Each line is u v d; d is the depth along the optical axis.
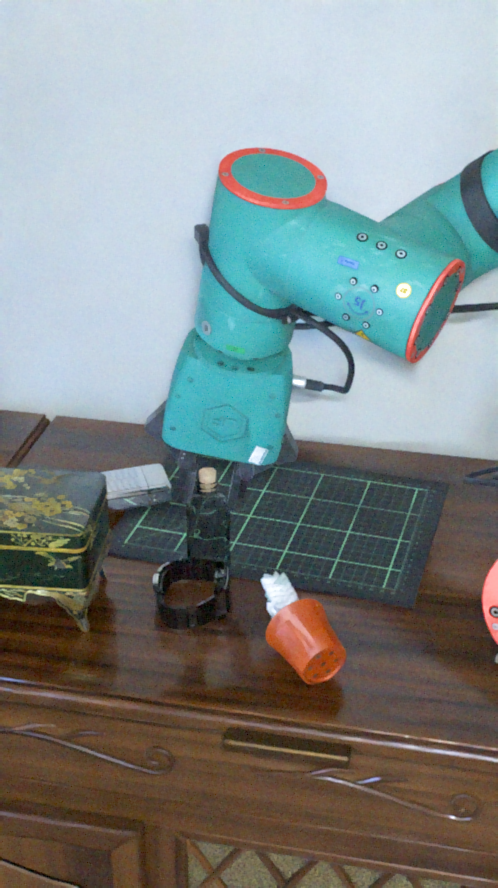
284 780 1.014
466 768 0.898
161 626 1.018
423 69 1.133
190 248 1.270
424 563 1.097
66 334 1.352
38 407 1.407
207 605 1.007
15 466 1.275
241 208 0.826
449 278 0.813
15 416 1.359
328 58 1.146
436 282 0.796
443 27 1.111
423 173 1.181
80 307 1.331
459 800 0.984
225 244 0.852
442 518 1.171
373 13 1.118
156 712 0.935
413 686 0.950
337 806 1.016
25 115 1.237
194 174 1.230
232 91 1.181
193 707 0.931
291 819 1.034
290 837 1.040
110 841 1.061
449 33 1.113
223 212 0.841
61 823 1.065
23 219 1.294
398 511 1.177
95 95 1.211
